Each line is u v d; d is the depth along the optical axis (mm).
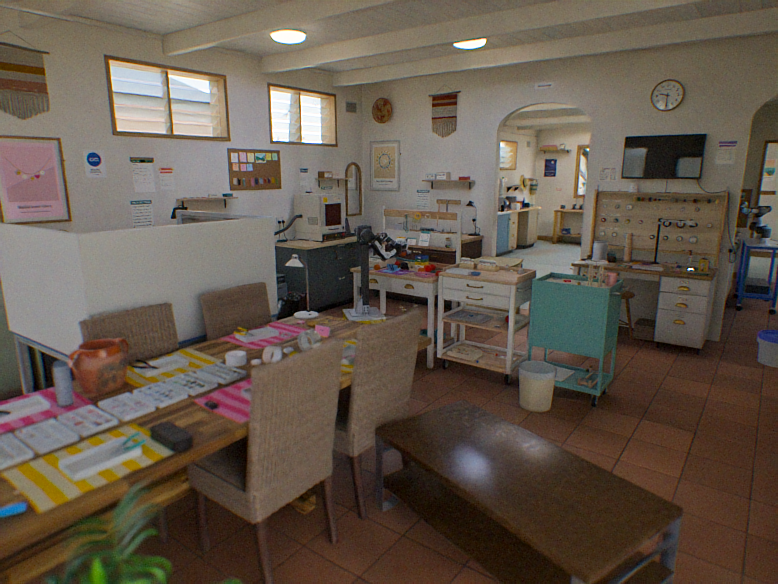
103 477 1655
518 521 1920
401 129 7116
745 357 4880
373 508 2702
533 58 5316
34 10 3620
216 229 3229
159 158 5124
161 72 5168
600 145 5666
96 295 2691
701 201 5188
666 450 3259
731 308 6616
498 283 4090
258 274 3547
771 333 4800
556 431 3498
